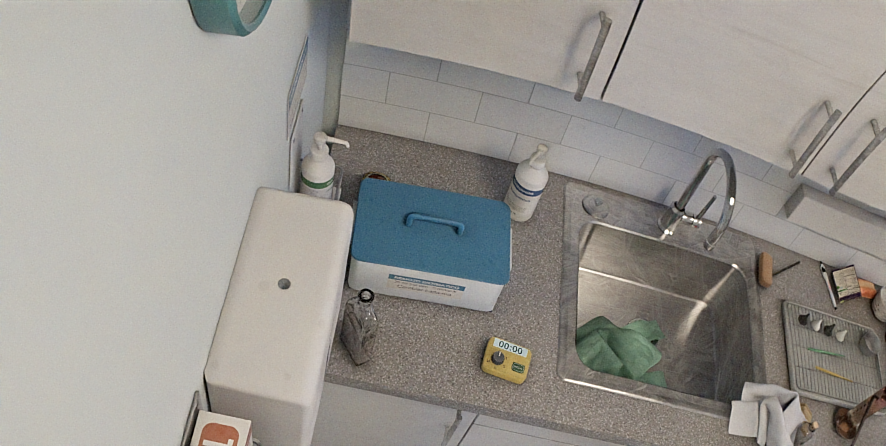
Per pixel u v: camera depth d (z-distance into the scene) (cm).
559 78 106.8
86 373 50.3
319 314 95.7
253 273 97.9
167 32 50.1
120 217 50.3
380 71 157.3
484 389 150.2
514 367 148.9
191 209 69.4
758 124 99.0
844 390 149.2
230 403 96.8
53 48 33.9
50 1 32.0
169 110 55.4
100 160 44.1
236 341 94.3
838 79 84.5
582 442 162.8
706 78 95.6
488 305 154.0
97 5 37.3
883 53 78.4
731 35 86.4
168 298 68.2
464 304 155.4
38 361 41.7
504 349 150.6
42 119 35.0
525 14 97.6
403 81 158.4
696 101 100.5
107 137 44.3
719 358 169.5
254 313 95.7
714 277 168.5
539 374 151.4
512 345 151.0
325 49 151.0
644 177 162.6
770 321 156.6
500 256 147.9
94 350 51.0
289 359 93.3
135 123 48.6
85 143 41.1
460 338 154.5
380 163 171.6
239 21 55.3
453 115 163.8
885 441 144.2
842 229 144.8
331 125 178.0
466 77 152.4
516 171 155.4
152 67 49.0
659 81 100.0
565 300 157.6
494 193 168.6
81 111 39.4
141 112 49.2
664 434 146.1
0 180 32.4
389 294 157.5
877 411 133.0
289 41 103.1
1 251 34.2
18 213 35.1
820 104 89.8
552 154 165.9
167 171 58.8
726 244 164.5
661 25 90.3
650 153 155.1
